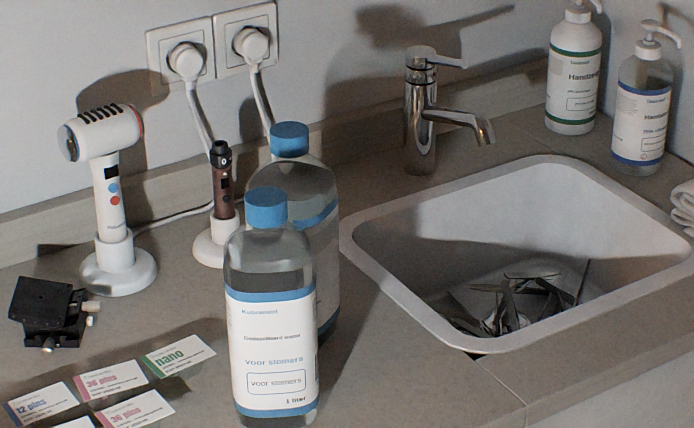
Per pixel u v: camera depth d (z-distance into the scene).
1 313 1.411
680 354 1.374
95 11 1.429
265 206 1.127
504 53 1.787
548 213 1.705
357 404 1.274
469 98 1.757
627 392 1.372
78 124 1.342
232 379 1.222
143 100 1.516
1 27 1.377
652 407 1.413
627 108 1.607
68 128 1.339
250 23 1.535
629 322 1.383
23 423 1.215
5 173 1.462
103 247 1.427
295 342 1.179
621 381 1.336
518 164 1.676
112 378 1.275
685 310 1.400
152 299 1.432
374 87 1.693
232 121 1.598
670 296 1.423
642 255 1.584
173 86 1.519
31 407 1.236
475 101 1.765
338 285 1.346
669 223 1.548
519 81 1.792
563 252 1.712
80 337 1.362
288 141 1.235
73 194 1.515
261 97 1.605
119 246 1.427
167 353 1.310
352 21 1.625
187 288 1.450
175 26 1.484
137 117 1.374
